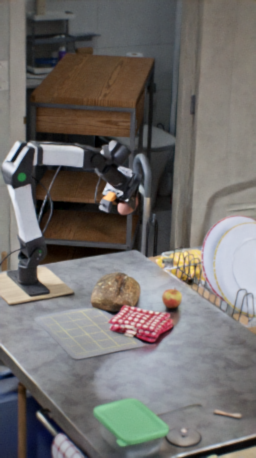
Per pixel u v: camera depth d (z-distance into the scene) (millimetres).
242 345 3043
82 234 5380
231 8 4730
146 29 6731
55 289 3348
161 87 6922
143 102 5385
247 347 3033
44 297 3299
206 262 2718
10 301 3253
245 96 4903
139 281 3454
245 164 5026
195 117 4876
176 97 6633
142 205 6495
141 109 5299
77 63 5747
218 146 4944
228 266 2675
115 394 2756
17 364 2900
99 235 5374
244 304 2678
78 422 2620
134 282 3268
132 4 6628
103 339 3046
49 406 2731
